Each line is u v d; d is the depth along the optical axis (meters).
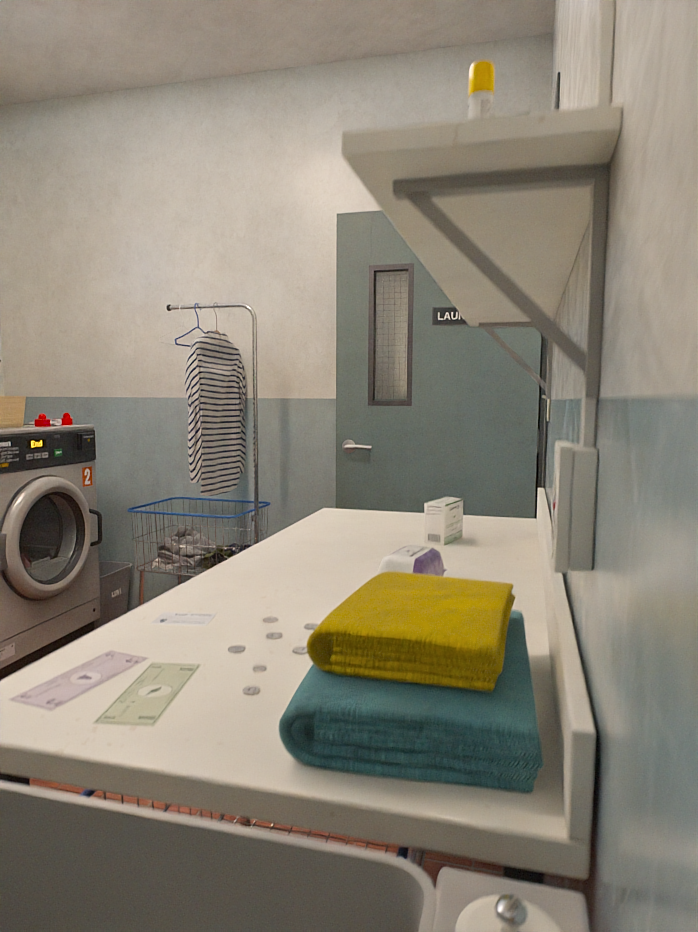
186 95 3.174
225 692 0.743
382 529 1.678
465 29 2.711
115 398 3.442
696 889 0.226
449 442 2.855
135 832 0.526
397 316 3.017
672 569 0.277
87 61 2.989
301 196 3.077
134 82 3.185
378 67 2.928
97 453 3.504
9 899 0.561
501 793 0.555
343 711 0.578
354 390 2.950
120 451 3.466
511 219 0.725
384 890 0.474
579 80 0.978
